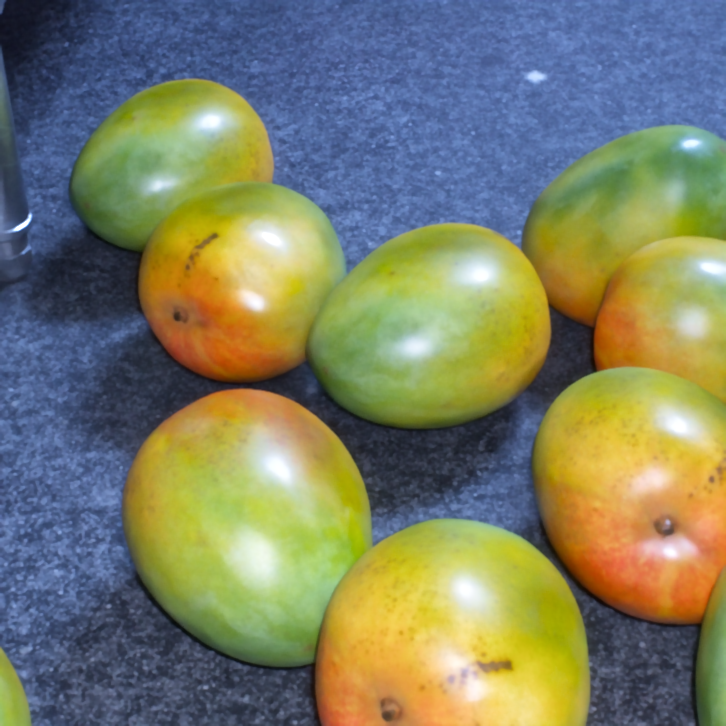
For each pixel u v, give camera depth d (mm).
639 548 692
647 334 791
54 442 882
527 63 1296
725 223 879
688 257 796
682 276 788
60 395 919
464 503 832
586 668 640
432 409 825
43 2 1427
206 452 694
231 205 878
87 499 840
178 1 1422
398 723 602
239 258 849
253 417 713
